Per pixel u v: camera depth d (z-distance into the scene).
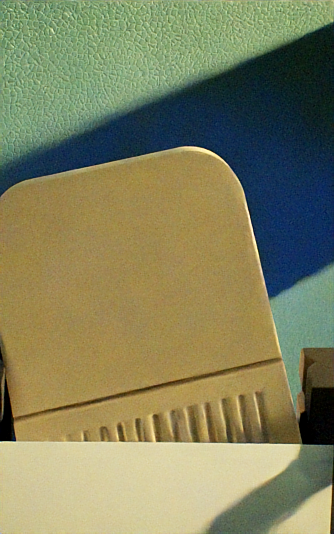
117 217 0.213
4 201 0.214
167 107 0.393
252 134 0.409
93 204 0.214
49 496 0.158
